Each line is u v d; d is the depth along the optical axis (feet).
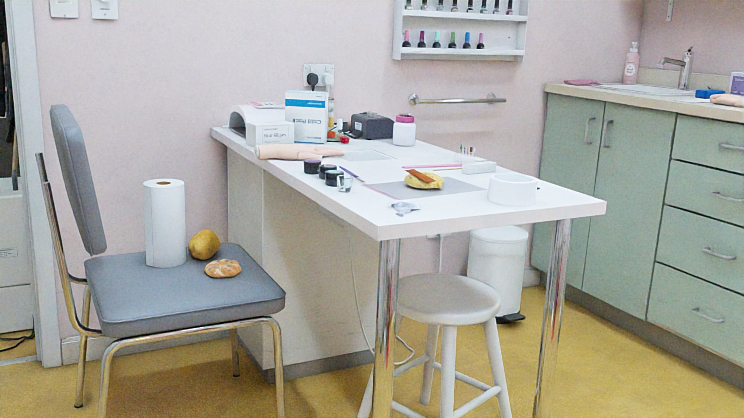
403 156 6.277
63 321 7.283
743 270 7.060
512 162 9.501
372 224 4.162
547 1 9.100
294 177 5.290
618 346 8.337
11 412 6.454
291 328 7.056
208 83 7.358
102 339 7.473
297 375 7.267
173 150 7.364
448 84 8.722
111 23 6.786
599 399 7.116
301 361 7.208
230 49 7.375
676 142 7.656
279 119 6.895
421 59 8.457
